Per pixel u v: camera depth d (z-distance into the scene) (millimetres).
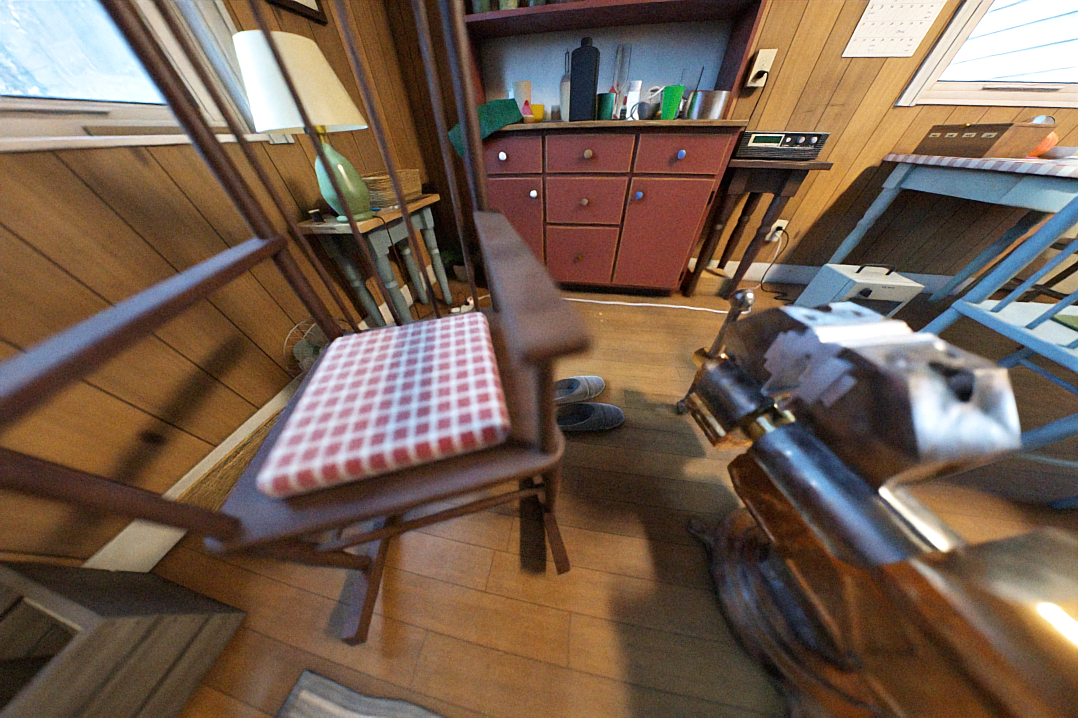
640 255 1287
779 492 438
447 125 1344
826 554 363
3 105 370
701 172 999
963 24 823
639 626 484
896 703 288
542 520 639
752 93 1065
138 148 492
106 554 490
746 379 562
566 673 440
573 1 918
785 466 438
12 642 378
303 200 845
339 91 587
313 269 911
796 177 996
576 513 649
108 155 457
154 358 550
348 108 606
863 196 1237
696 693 415
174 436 591
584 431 825
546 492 468
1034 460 509
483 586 539
